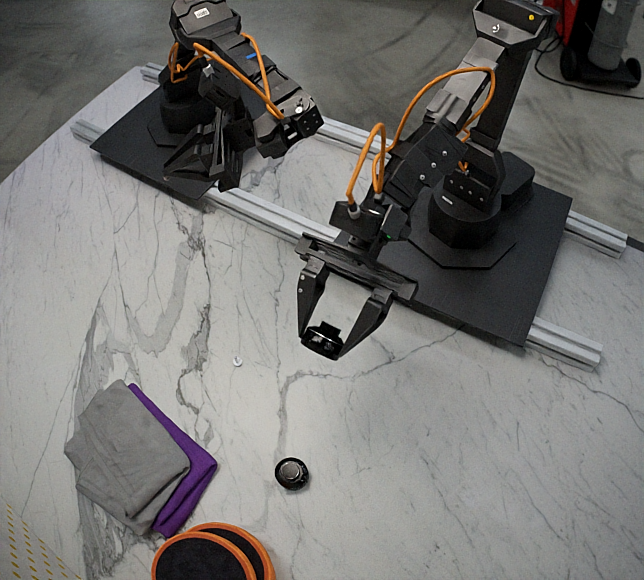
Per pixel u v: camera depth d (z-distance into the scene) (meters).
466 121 0.656
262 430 0.748
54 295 0.877
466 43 3.047
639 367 0.825
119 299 0.884
